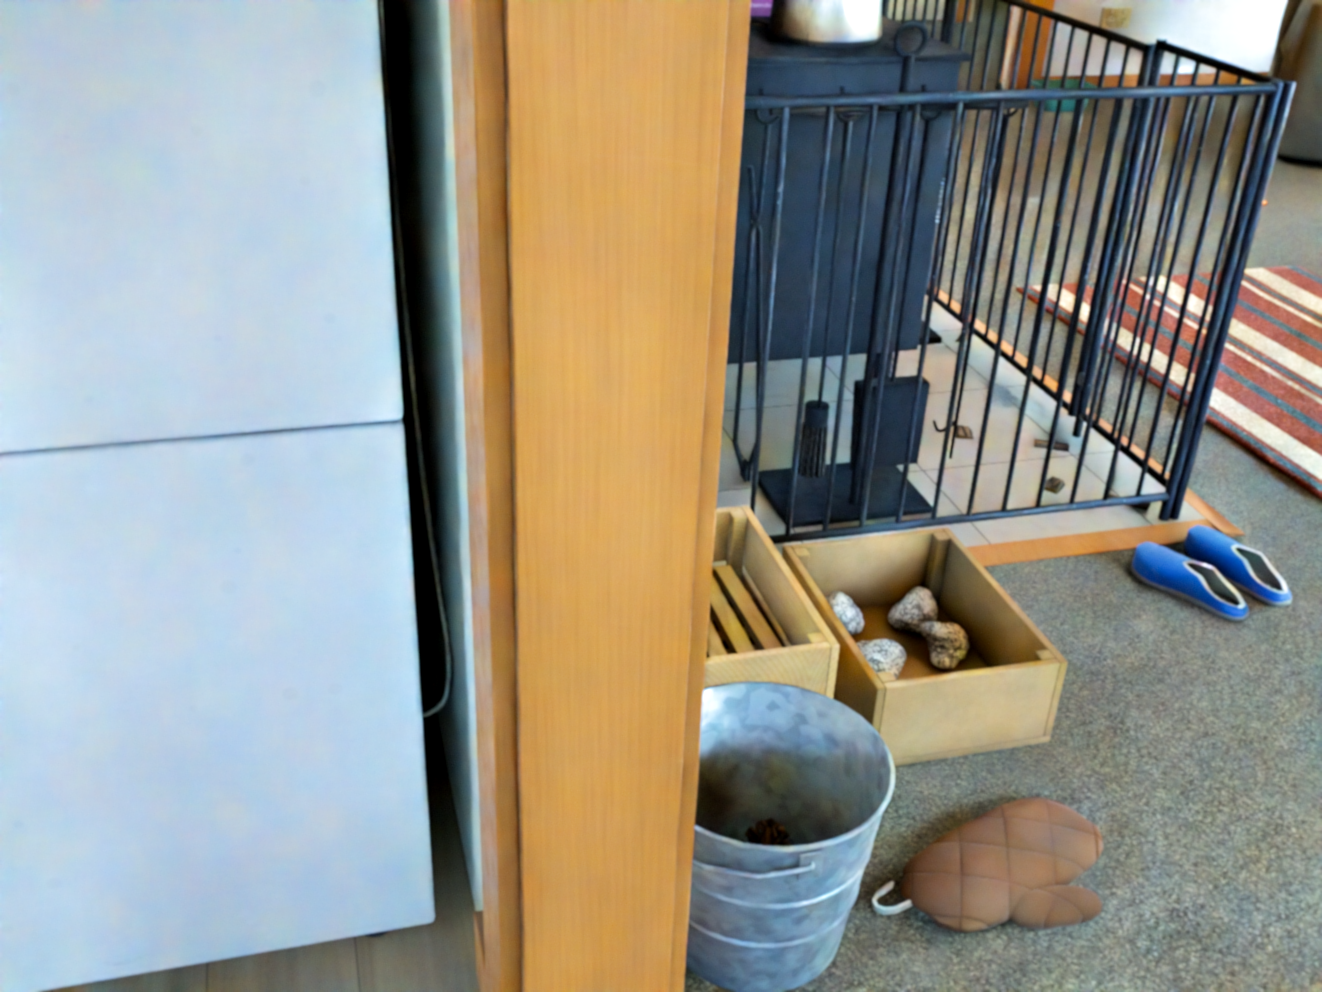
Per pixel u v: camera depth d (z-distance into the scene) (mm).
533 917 1023
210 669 1166
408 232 1436
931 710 1651
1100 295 2388
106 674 1142
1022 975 1400
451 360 1139
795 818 1499
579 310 787
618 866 1020
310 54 943
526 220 752
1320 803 1651
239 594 1138
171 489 1075
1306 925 1475
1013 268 1917
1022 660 1761
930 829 1586
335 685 1209
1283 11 4936
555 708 929
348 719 1231
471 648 1214
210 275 1000
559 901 1022
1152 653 1918
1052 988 1386
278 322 1031
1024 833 1542
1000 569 2103
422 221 1270
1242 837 1593
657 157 754
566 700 928
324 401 1073
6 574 1074
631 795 988
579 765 960
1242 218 1975
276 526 1116
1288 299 3214
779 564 1717
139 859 1247
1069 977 1400
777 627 1757
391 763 1269
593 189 753
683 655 936
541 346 792
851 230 2249
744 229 2197
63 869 1230
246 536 1113
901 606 1902
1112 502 2183
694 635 945
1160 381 2745
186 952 1317
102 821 1215
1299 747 1744
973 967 1407
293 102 955
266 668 1181
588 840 999
